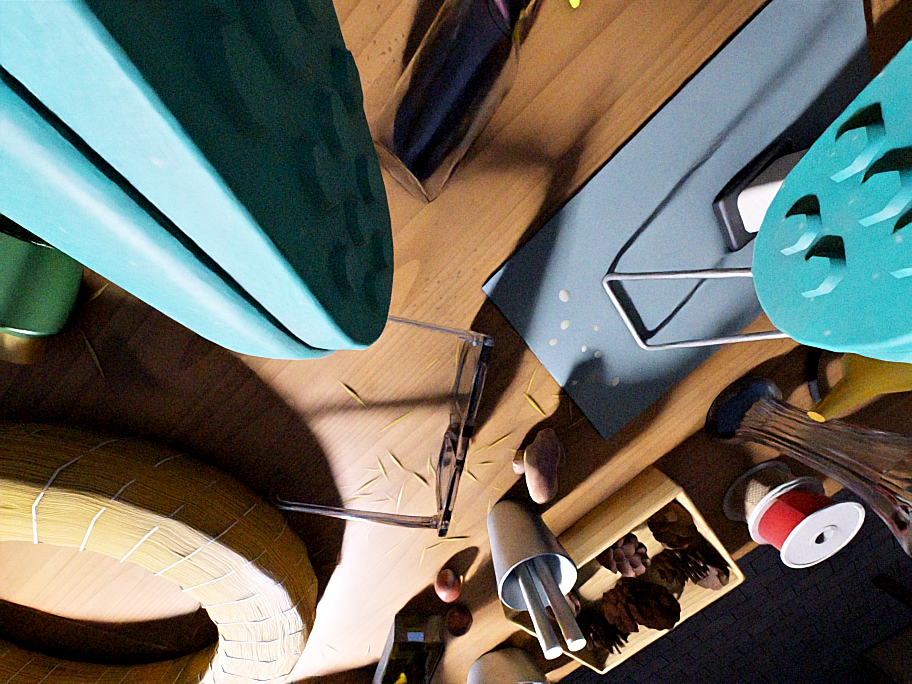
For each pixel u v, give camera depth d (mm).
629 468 267
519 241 179
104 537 154
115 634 245
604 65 153
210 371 179
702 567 291
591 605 331
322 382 193
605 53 152
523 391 219
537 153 163
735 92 165
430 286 181
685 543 256
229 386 184
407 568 270
